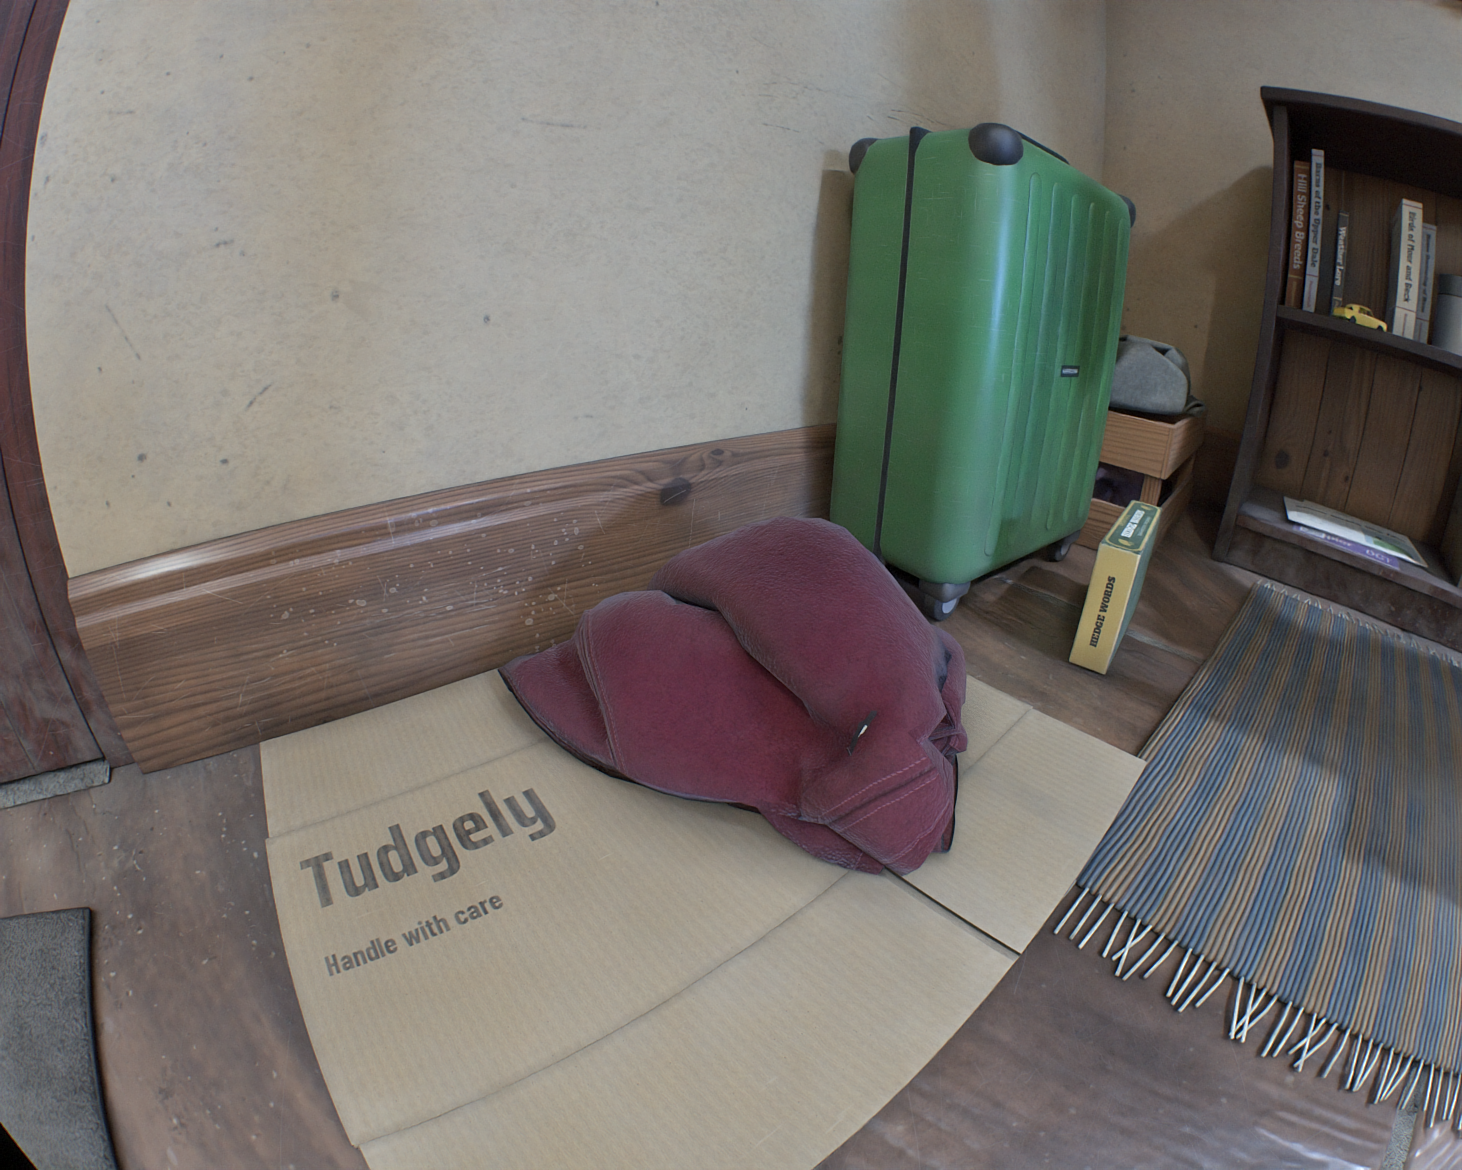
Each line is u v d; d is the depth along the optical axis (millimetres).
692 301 601
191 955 174
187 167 237
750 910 320
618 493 587
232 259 292
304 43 264
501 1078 190
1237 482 860
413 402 436
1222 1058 202
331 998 195
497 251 448
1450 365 557
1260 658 609
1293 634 662
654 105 496
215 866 245
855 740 358
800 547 439
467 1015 218
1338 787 388
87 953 112
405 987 221
